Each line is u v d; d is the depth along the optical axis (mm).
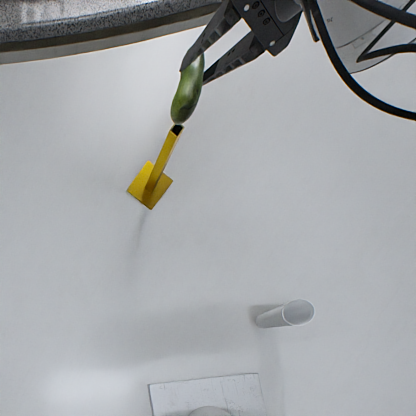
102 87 825
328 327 795
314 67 825
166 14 889
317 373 789
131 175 815
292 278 801
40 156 817
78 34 917
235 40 829
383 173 813
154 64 827
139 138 819
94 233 808
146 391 786
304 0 312
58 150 818
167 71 826
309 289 799
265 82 824
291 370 789
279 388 787
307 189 812
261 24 453
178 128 657
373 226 807
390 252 803
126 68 827
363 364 790
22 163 816
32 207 811
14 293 799
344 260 803
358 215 808
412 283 800
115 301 798
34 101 823
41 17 862
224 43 829
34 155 817
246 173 814
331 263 803
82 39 929
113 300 799
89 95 824
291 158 815
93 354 791
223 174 814
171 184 814
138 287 800
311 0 297
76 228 808
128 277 802
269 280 801
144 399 785
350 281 800
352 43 339
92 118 822
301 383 788
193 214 810
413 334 794
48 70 827
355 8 313
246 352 791
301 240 806
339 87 823
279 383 787
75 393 785
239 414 766
